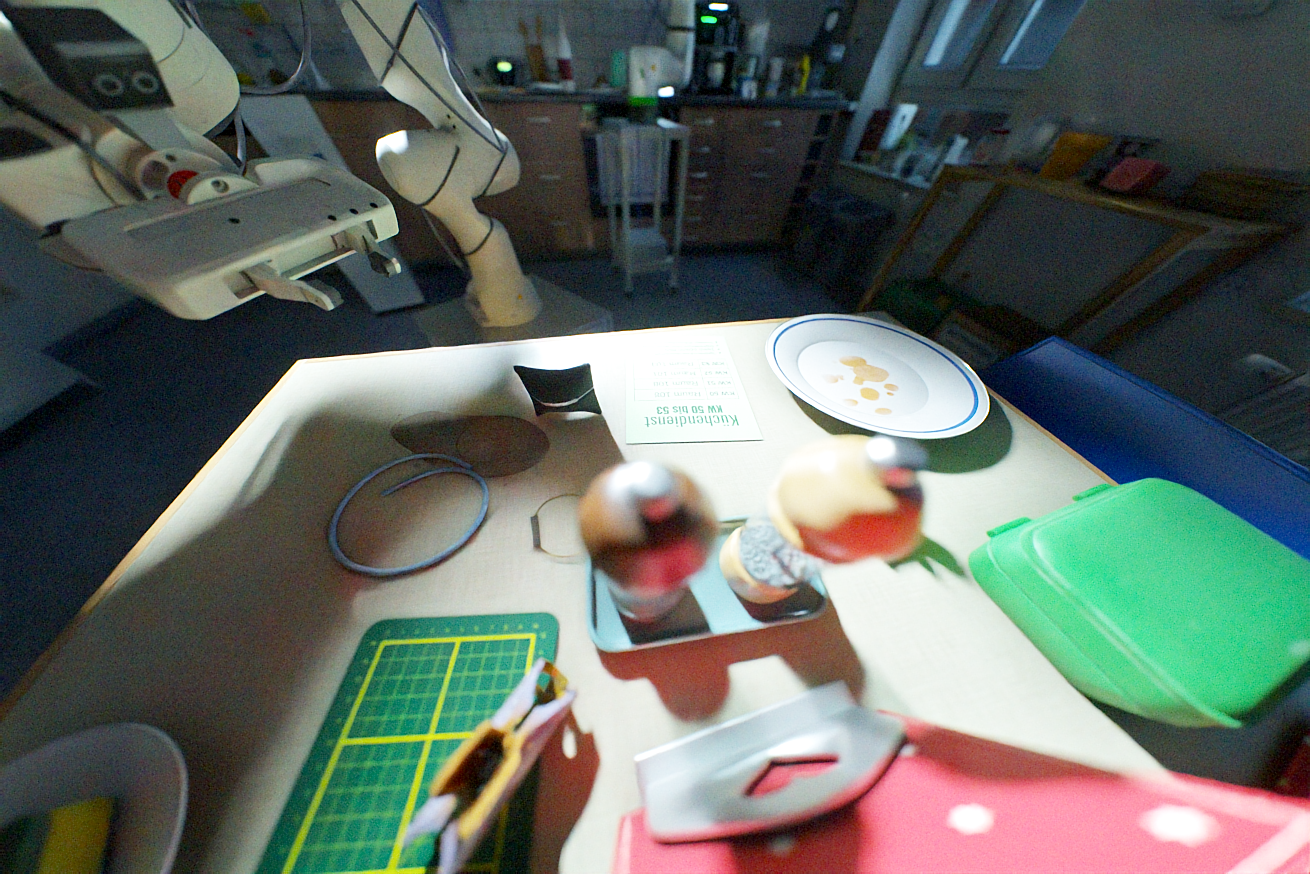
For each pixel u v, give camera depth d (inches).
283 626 8.36
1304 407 30.99
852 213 74.41
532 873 5.83
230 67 10.65
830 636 8.46
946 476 12.00
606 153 67.46
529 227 83.64
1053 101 47.37
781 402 14.57
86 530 37.74
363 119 62.61
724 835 4.65
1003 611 8.83
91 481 42.22
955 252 63.07
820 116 75.83
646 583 3.91
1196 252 37.96
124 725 6.52
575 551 9.85
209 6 57.02
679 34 50.89
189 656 7.88
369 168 68.61
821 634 8.48
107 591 8.83
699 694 7.61
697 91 70.40
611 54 75.09
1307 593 7.08
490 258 26.82
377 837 6.01
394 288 68.94
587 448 12.55
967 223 59.51
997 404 14.81
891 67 74.42
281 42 65.11
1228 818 2.65
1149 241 41.18
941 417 13.36
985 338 50.36
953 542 10.26
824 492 4.49
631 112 57.10
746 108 71.94
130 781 6.12
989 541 9.05
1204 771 6.81
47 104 7.63
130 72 7.22
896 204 74.21
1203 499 8.73
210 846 5.94
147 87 7.57
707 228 92.15
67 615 31.84
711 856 4.30
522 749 6.10
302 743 6.91
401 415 13.55
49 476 42.60
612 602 8.75
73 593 33.19
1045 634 7.90
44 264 59.62
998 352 48.91
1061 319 50.58
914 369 16.16
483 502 10.70
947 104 68.13
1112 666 6.82
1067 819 3.16
